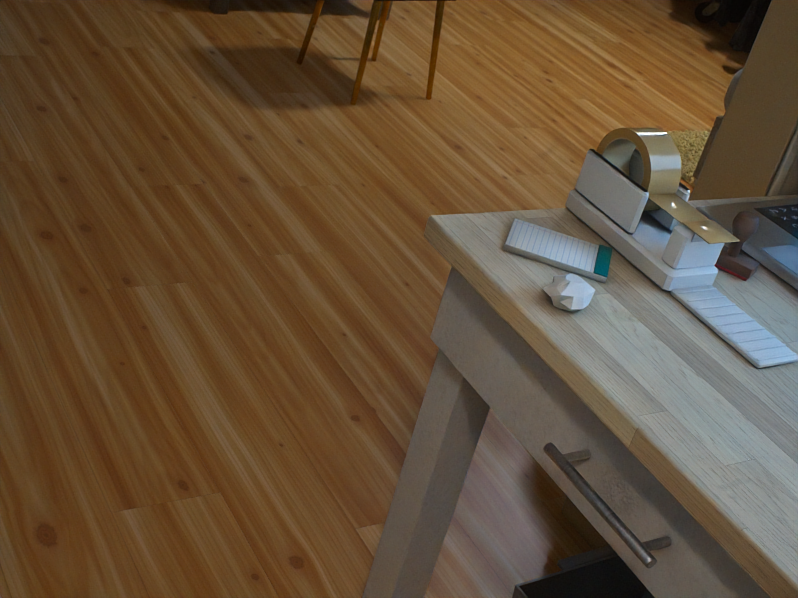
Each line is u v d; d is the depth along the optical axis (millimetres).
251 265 2632
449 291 1365
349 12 4335
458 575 1941
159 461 2009
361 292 2643
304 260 2706
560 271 1292
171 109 3245
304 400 2251
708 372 1179
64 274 2429
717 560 1036
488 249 1297
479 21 4616
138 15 3805
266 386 2261
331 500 2026
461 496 2115
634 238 1343
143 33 3681
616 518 1089
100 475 1946
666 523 1088
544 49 4501
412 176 3236
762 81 1662
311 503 2007
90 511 1871
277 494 2007
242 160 3076
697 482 1014
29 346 2197
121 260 2525
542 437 1238
